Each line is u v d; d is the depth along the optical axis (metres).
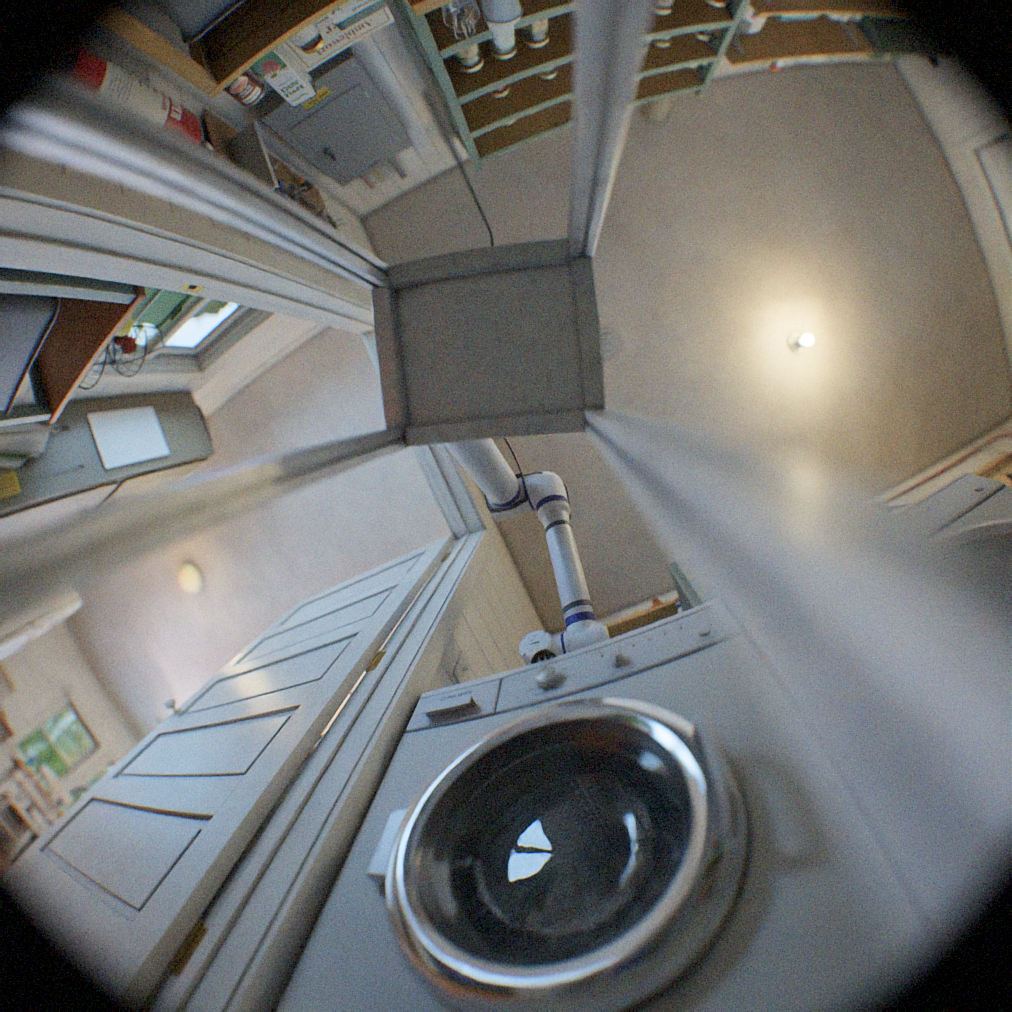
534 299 0.686
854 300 1.658
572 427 0.698
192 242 0.648
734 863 0.271
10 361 0.517
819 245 1.617
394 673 0.936
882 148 1.347
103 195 0.413
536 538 2.223
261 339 1.962
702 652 0.631
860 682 0.052
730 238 1.698
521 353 0.713
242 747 0.769
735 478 0.106
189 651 3.143
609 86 0.216
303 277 1.084
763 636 0.080
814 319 1.730
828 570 0.056
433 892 0.370
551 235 1.823
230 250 0.764
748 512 0.088
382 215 1.883
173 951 0.261
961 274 1.443
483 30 0.756
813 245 1.624
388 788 0.618
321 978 0.279
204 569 2.844
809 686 0.059
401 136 1.286
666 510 0.171
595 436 0.508
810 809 0.299
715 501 0.111
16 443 0.930
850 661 0.056
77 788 2.233
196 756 0.800
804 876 0.239
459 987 0.233
